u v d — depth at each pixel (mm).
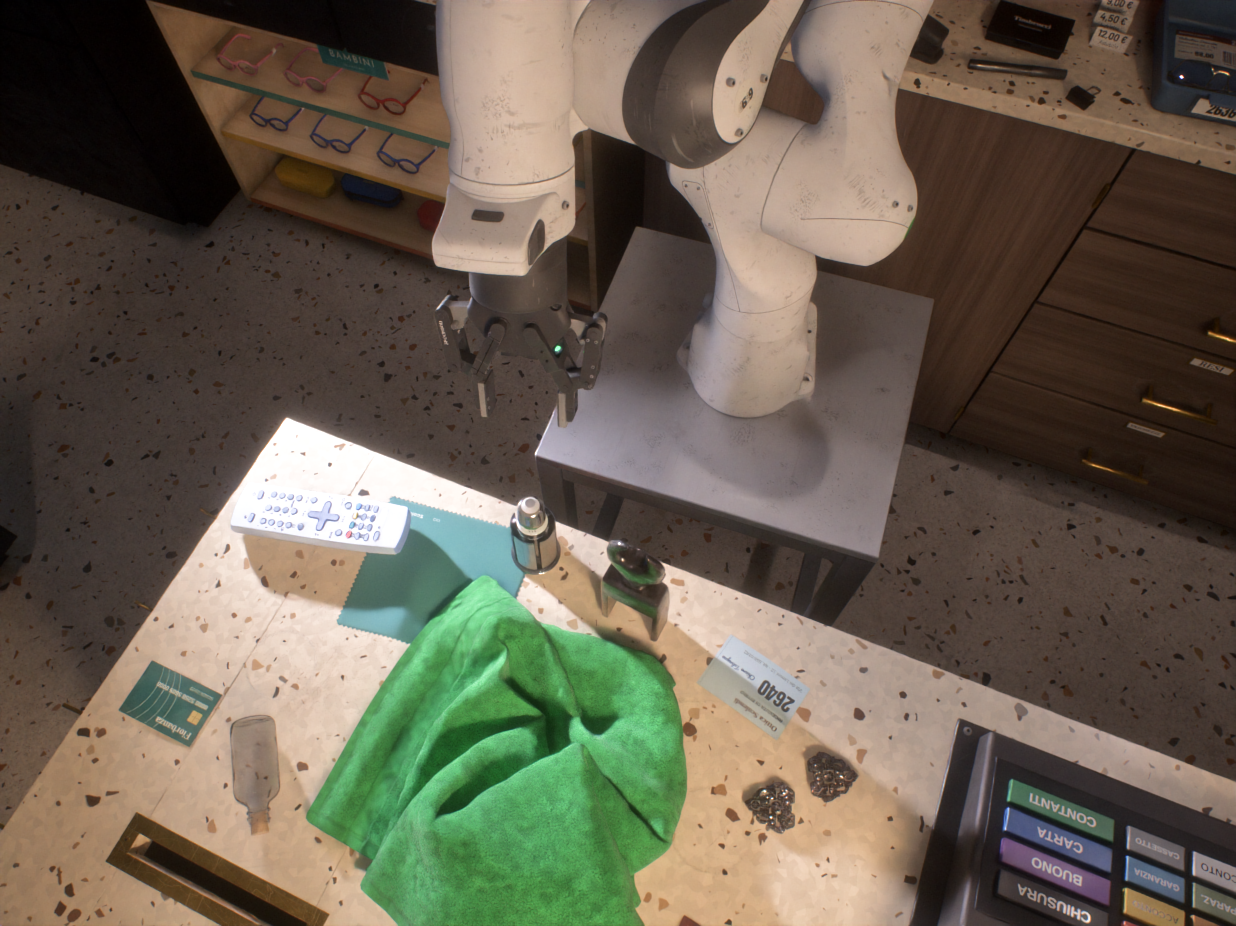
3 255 2336
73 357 2162
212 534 895
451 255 548
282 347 2157
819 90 806
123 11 1861
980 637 1755
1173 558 1824
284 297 2234
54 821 763
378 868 714
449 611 840
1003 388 1683
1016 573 1818
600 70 546
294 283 2256
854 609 1791
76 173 2260
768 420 1097
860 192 767
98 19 1812
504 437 2013
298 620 848
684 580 857
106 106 1933
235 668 826
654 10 527
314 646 835
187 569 877
